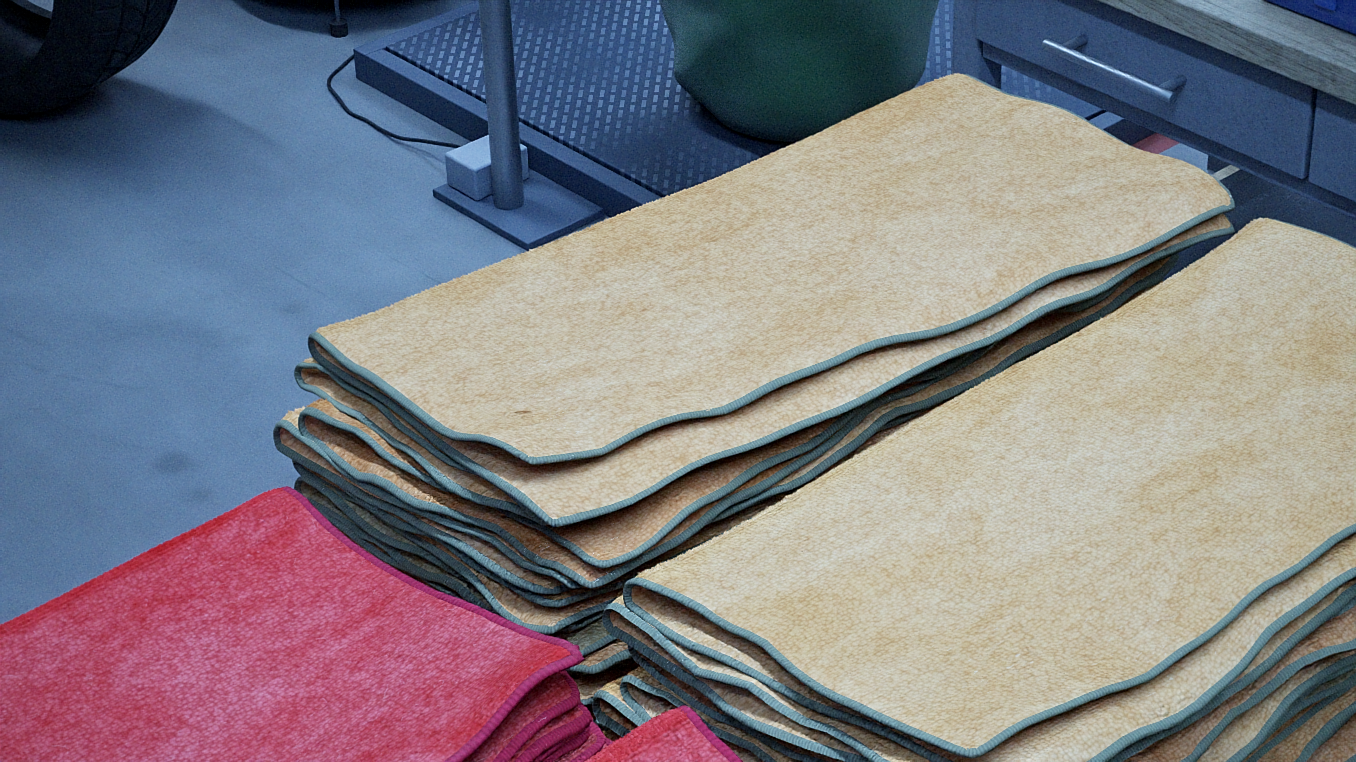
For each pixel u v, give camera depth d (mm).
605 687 1132
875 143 1401
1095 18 2871
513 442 1162
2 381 3389
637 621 1101
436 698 1042
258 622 1105
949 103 1434
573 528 1178
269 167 3817
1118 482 1134
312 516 1158
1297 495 1112
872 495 1138
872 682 1027
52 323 3497
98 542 3109
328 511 1300
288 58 4091
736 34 3605
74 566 3073
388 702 1051
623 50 3964
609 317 1269
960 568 1091
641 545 1166
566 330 1263
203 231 3677
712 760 988
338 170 3804
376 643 1089
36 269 3608
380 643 1088
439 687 1048
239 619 1107
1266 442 1150
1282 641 1077
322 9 4224
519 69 3924
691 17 3664
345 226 3677
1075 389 1200
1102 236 1305
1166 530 1100
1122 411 1182
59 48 3768
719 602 1083
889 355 1240
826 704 1038
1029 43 2959
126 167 3829
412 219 3687
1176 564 1080
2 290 3567
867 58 3615
